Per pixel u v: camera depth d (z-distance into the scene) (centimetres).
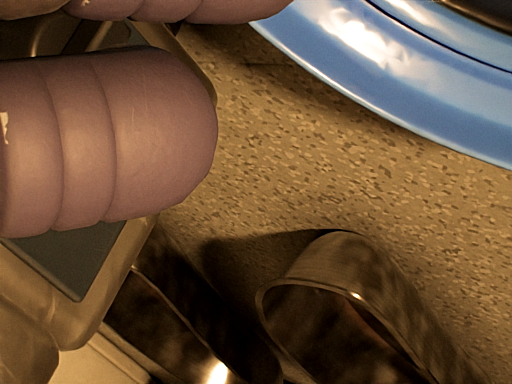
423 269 42.0
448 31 26.1
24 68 8.4
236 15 8.4
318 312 48.2
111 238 29.4
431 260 40.9
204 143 8.9
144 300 60.1
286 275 40.8
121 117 8.4
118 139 8.5
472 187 34.5
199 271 54.8
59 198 8.4
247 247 48.6
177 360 62.6
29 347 27.9
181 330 62.3
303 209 42.0
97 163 8.4
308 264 40.4
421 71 26.6
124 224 29.8
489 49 26.0
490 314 42.9
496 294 41.0
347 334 50.2
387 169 36.0
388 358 51.8
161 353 62.0
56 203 8.4
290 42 25.7
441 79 26.6
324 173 38.4
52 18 25.0
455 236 38.2
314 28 26.2
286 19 25.7
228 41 33.2
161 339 61.8
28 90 8.2
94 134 8.3
